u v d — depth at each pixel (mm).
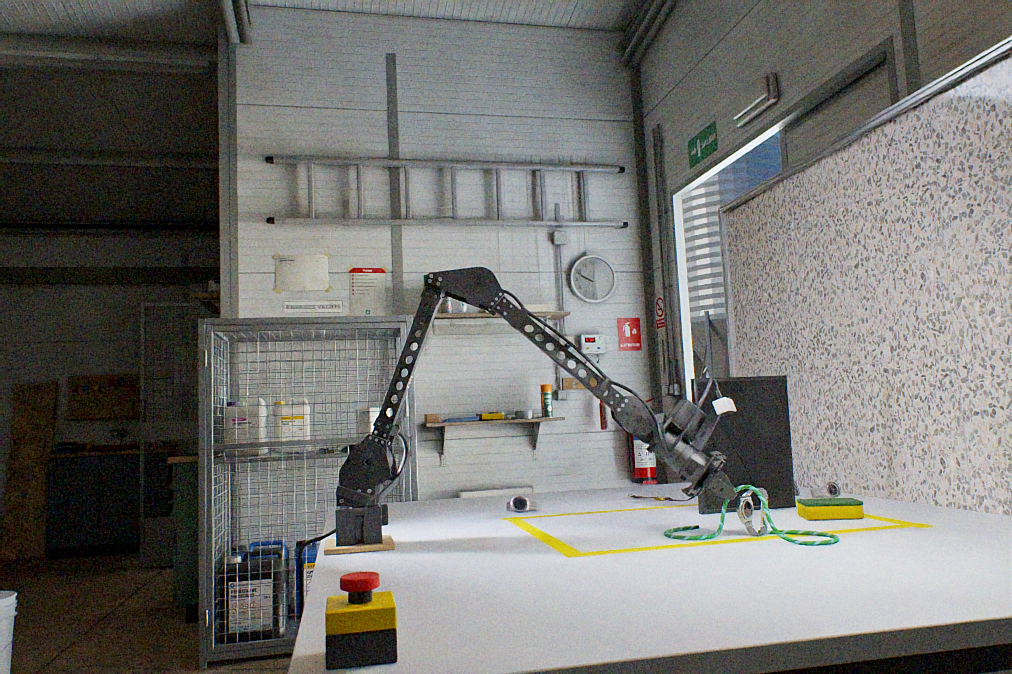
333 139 4496
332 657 722
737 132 3762
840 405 1943
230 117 4380
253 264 4319
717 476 1392
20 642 3901
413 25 4682
